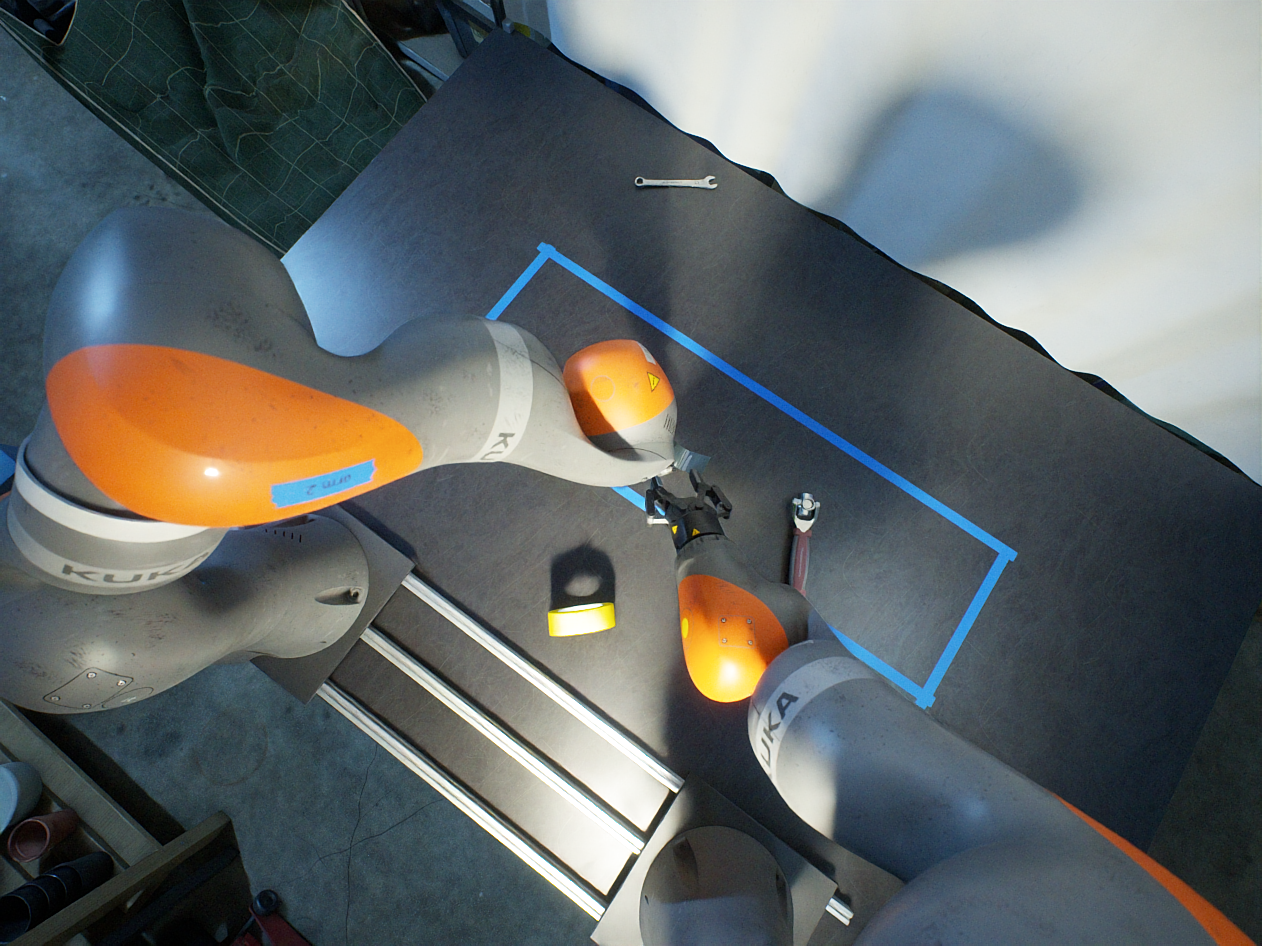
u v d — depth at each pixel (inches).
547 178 43.29
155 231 12.19
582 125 44.28
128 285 11.29
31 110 82.13
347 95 75.27
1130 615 37.47
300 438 12.34
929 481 39.05
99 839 56.46
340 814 64.53
